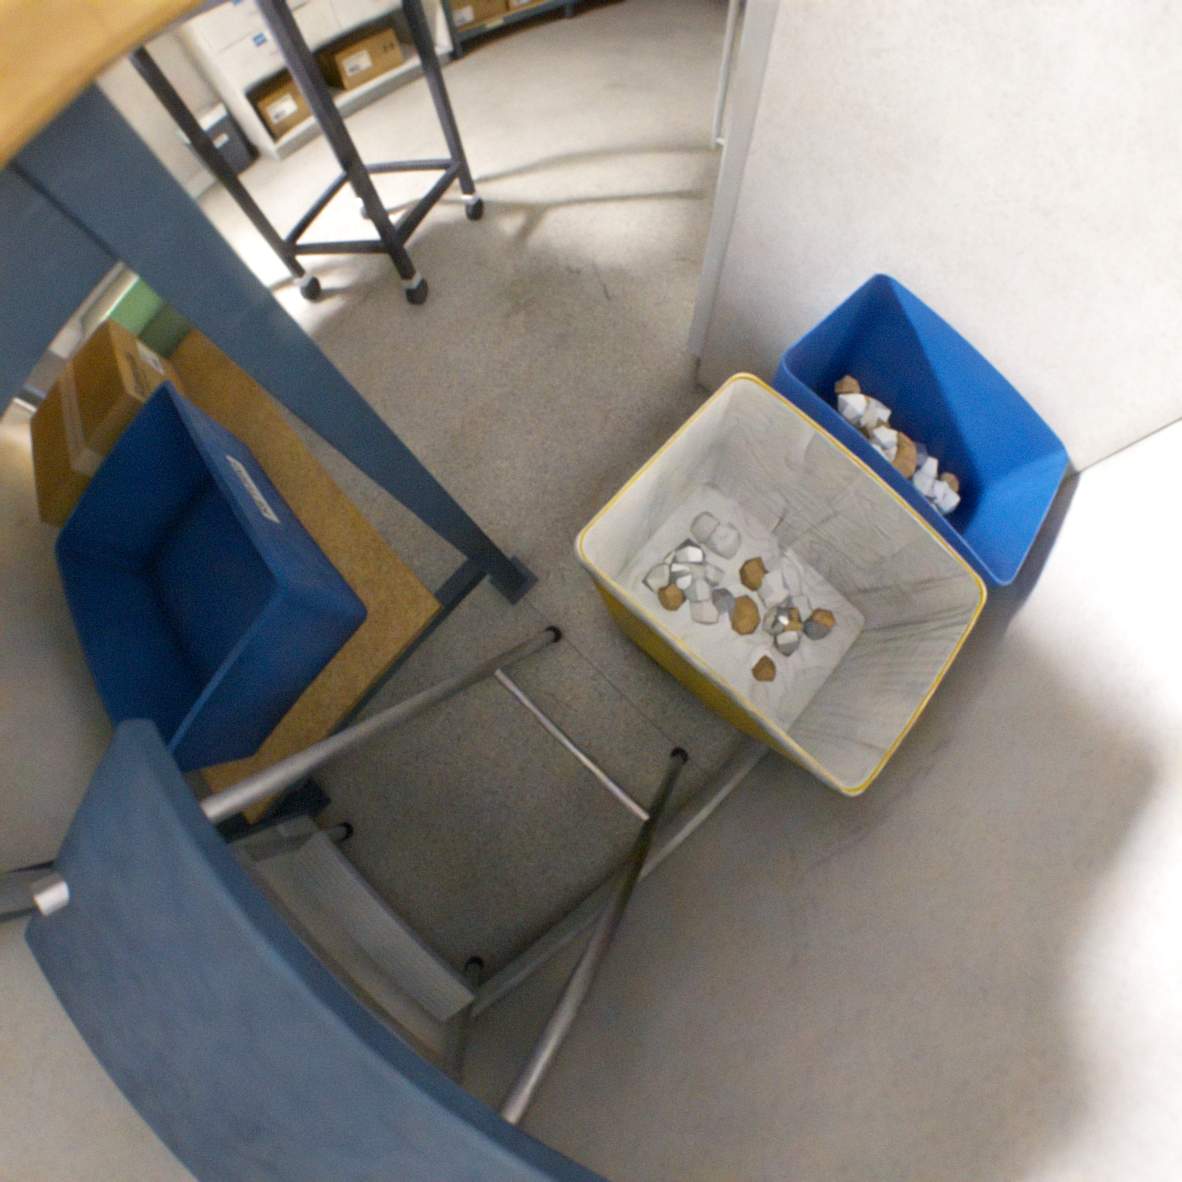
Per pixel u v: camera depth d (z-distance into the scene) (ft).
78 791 1.314
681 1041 0.983
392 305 3.347
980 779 0.921
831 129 1.048
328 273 3.487
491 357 3.193
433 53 1.841
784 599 1.862
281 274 3.550
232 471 1.787
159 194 0.312
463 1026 1.632
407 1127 0.408
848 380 1.769
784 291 1.893
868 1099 0.475
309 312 3.408
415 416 3.140
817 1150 0.442
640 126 3.710
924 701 1.124
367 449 1.049
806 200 1.390
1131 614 0.729
